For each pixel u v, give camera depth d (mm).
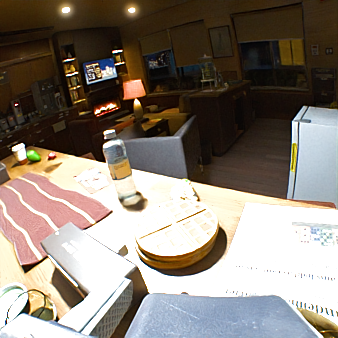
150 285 351
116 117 5600
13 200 752
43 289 354
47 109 4134
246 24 3487
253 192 2027
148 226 452
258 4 3076
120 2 3330
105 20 4347
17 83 3779
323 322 92
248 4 3184
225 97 2685
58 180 857
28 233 537
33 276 387
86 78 4788
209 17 3785
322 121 1088
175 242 395
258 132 3455
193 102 2744
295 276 284
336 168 1051
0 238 527
